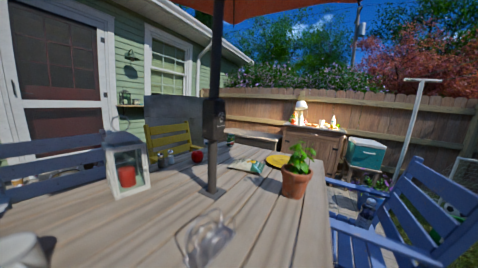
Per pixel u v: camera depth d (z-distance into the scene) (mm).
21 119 1232
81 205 406
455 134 1575
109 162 425
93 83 1765
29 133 1305
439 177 440
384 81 5632
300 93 2486
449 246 317
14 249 209
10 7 1075
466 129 1507
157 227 373
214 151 527
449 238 325
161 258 290
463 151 1519
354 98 2154
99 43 1719
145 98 1514
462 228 305
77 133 1785
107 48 1812
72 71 1546
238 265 292
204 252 313
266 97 2857
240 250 329
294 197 543
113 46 1864
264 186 642
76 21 1472
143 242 321
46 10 1237
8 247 203
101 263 257
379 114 2014
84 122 1836
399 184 650
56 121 1495
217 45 445
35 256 202
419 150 1812
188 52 3121
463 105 1492
